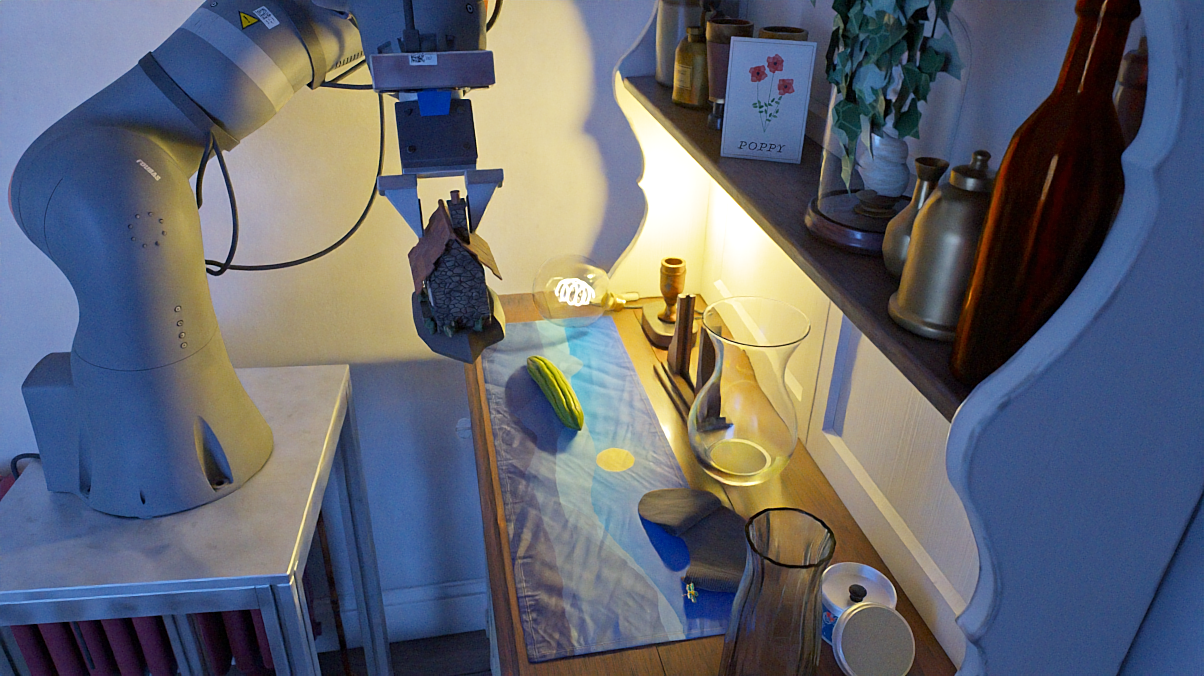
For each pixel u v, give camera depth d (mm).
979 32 686
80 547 989
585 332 1320
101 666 1685
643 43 1225
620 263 1393
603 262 1683
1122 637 583
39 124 1361
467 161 692
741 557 894
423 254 681
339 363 1674
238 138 1022
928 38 474
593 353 1264
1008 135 662
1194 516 561
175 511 1040
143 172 899
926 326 556
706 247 1393
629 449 1058
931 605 809
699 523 932
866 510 922
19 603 939
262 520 1036
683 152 1318
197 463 1045
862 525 934
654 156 1312
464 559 1986
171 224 915
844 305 621
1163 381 468
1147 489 511
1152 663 606
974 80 697
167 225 911
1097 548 529
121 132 927
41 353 1544
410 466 1828
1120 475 500
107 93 954
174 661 1763
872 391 905
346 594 1966
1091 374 455
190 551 987
